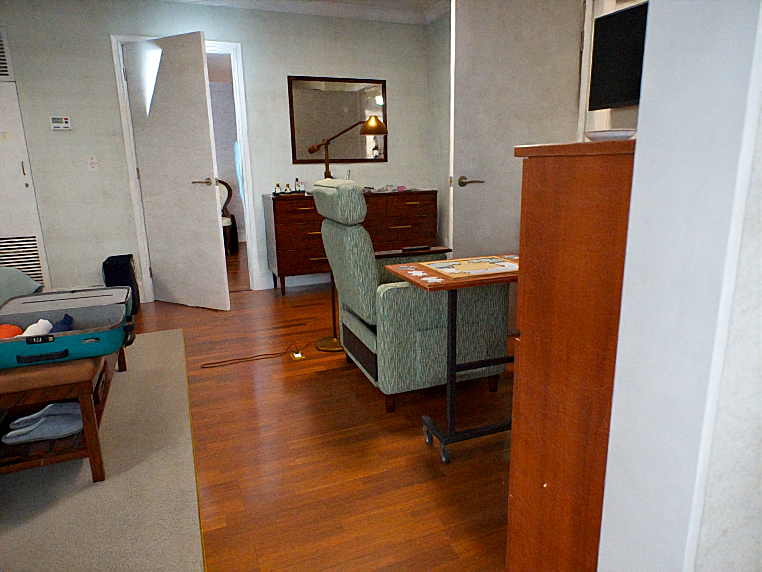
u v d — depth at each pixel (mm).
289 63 4373
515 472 1174
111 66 3879
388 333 2200
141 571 1437
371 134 2703
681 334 553
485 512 1651
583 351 930
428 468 1894
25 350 1705
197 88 3630
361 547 1511
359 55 4590
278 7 4235
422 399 2445
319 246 4307
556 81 3053
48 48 3707
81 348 1770
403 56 4750
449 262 2096
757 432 584
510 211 3104
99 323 2082
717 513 587
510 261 2084
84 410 1779
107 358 2645
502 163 3009
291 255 4229
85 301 2173
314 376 2735
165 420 2290
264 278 4655
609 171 831
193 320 3773
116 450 2055
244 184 4433
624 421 640
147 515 1667
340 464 1930
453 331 1813
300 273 4291
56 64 3745
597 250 873
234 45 4167
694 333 538
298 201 4159
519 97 2966
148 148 3986
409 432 2149
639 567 643
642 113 568
